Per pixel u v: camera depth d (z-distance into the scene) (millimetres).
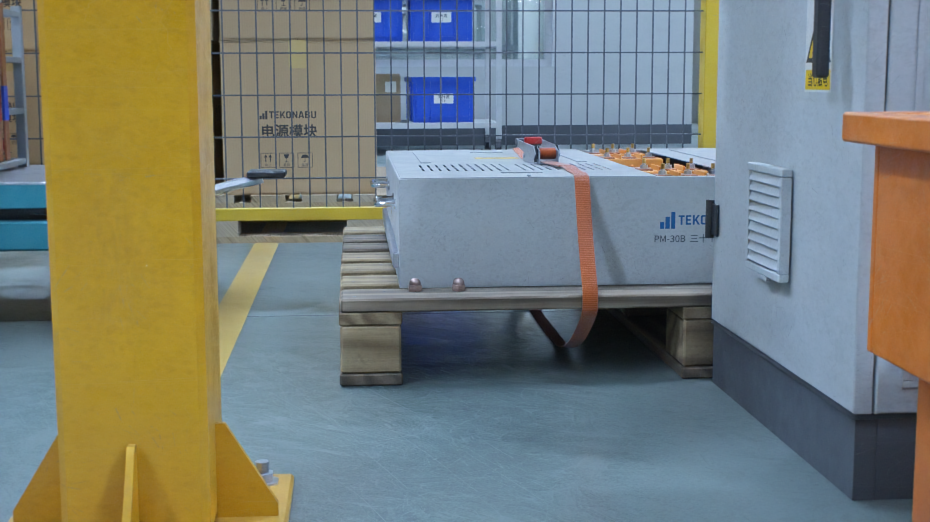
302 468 1637
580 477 1597
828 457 1579
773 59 1751
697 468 1632
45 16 1252
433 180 2132
